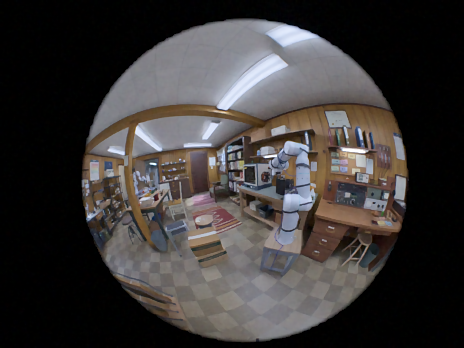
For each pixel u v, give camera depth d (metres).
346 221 0.332
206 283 0.403
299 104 0.880
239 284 0.458
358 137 0.293
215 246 0.757
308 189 0.482
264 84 0.599
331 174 0.881
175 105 0.664
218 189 2.916
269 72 0.347
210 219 1.501
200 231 0.872
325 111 0.643
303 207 0.476
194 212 2.167
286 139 1.442
